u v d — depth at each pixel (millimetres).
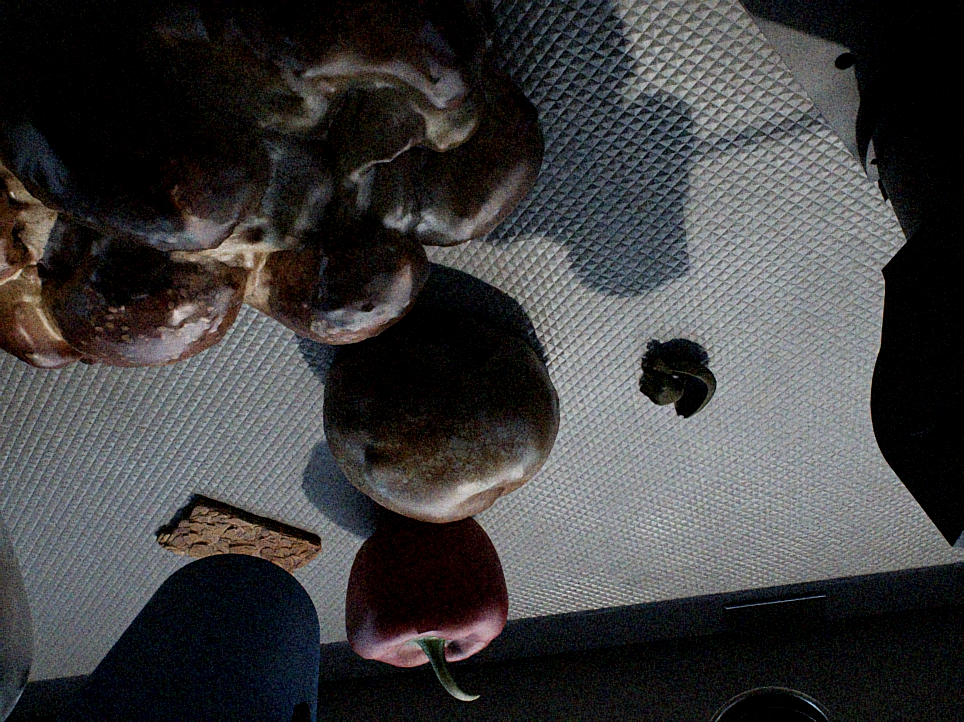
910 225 323
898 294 301
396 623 490
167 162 282
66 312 333
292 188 309
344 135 301
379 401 406
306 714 235
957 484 274
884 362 300
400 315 340
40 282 347
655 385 452
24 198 319
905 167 327
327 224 319
